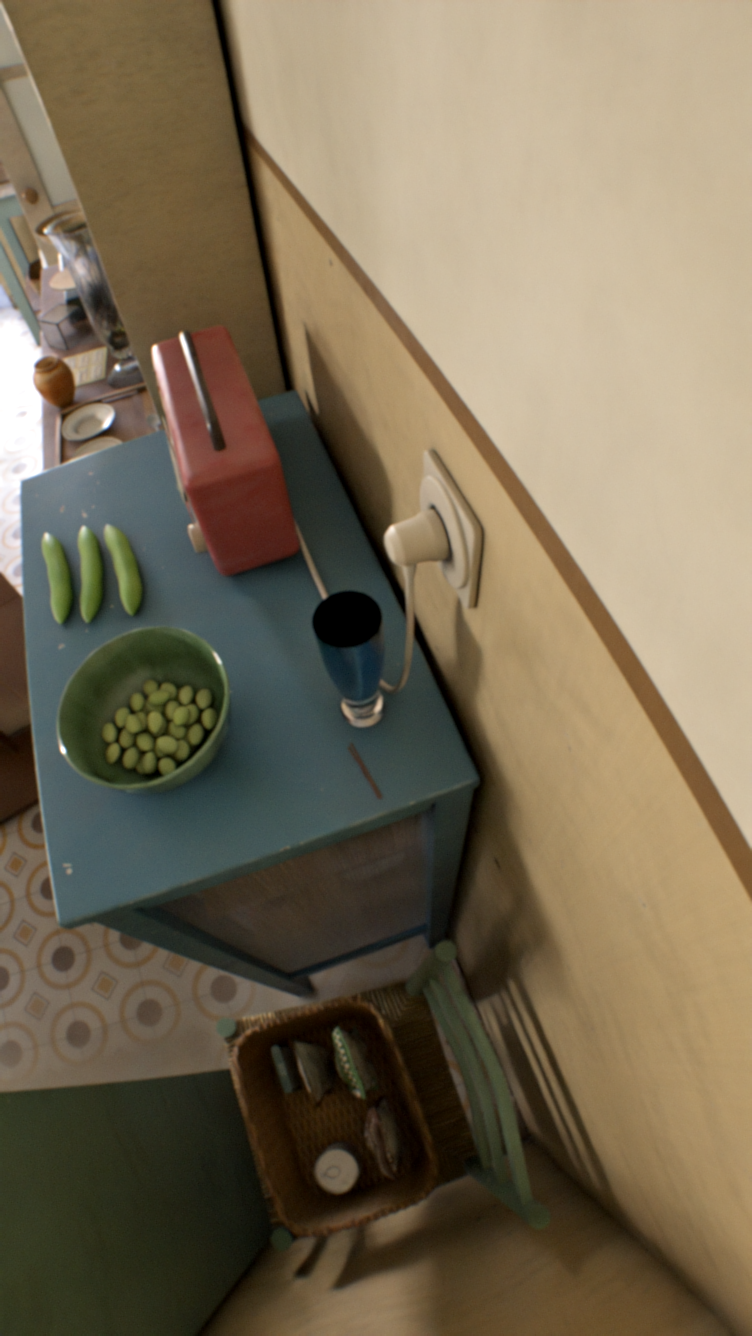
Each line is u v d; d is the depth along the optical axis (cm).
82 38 51.9
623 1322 46.9
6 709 177.1
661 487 21.3
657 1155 45.5
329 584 69.3
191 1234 87.0
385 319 42.7
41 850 171.4
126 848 56.4
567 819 42.7
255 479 59.1
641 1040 41.5
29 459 250.4
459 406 36.1
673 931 31.8
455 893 112.5
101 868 55.5
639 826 32.2
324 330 62.0
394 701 62.5
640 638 26.3
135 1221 74.1
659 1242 52.7
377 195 35.1
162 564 71.7
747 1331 37.1
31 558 73.4
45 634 67.9
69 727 55.8
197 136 62.4
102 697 60.1
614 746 32.1
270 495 61.5
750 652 19.7
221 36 58.5
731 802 23.4
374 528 72.7
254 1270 100.6
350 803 57.8
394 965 155.5
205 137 62.8
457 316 31.6
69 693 56.4
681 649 23.6
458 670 57.9
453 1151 98.5
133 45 53.6
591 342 21.8
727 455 17.6
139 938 65.7
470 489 39.4
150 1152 87.4
